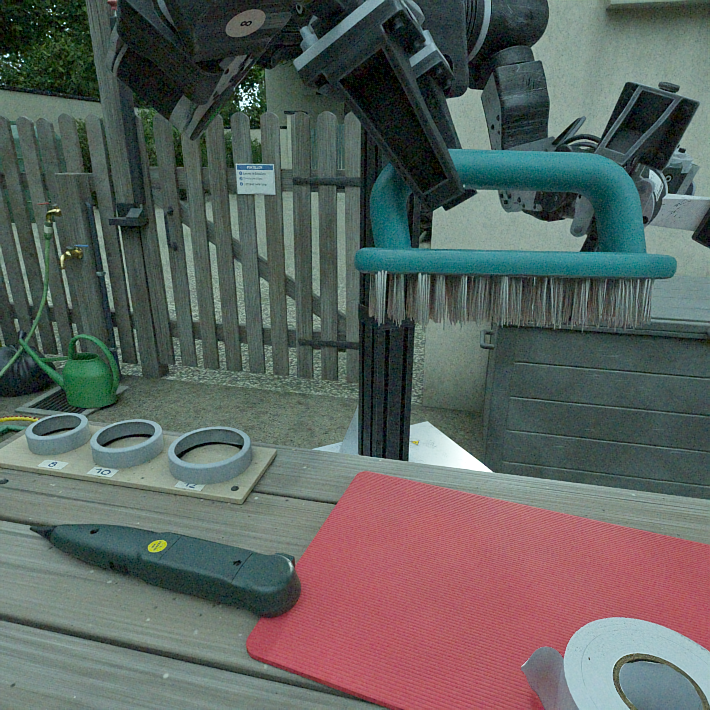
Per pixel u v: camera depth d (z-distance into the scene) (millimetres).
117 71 411
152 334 2448
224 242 2207
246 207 2133
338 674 306
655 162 350
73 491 475
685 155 446
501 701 291
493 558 394
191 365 2460
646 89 333
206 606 356
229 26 315
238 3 297
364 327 783
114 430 548
